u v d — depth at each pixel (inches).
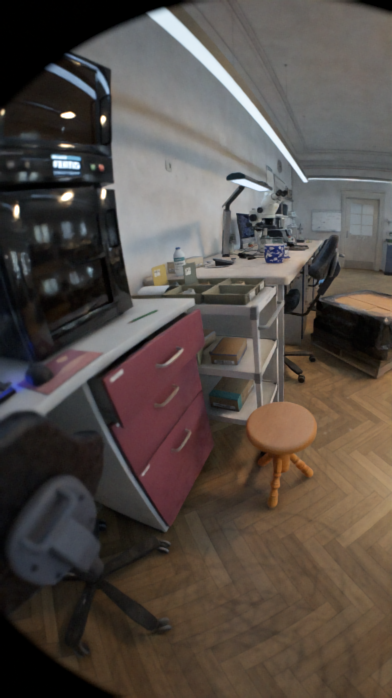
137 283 61.54
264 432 41.54
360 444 60.45
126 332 29.40
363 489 49.15
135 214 55.48
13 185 15.00
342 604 29.62
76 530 13.02
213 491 50.14
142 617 24.25
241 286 48.31
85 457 18.41
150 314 35.09
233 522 43.94
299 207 264.50
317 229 272.11
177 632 25.44
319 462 56.45
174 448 40.47
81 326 27.64
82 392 23.45
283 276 55.43
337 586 32.42
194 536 41.00
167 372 33.53
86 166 22.40
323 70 77.16
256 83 90.98
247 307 41.33
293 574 34.89
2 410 15.61
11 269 17.30
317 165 235.62
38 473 12.24
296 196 258.89
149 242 63.15
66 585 28.10
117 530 40.18
